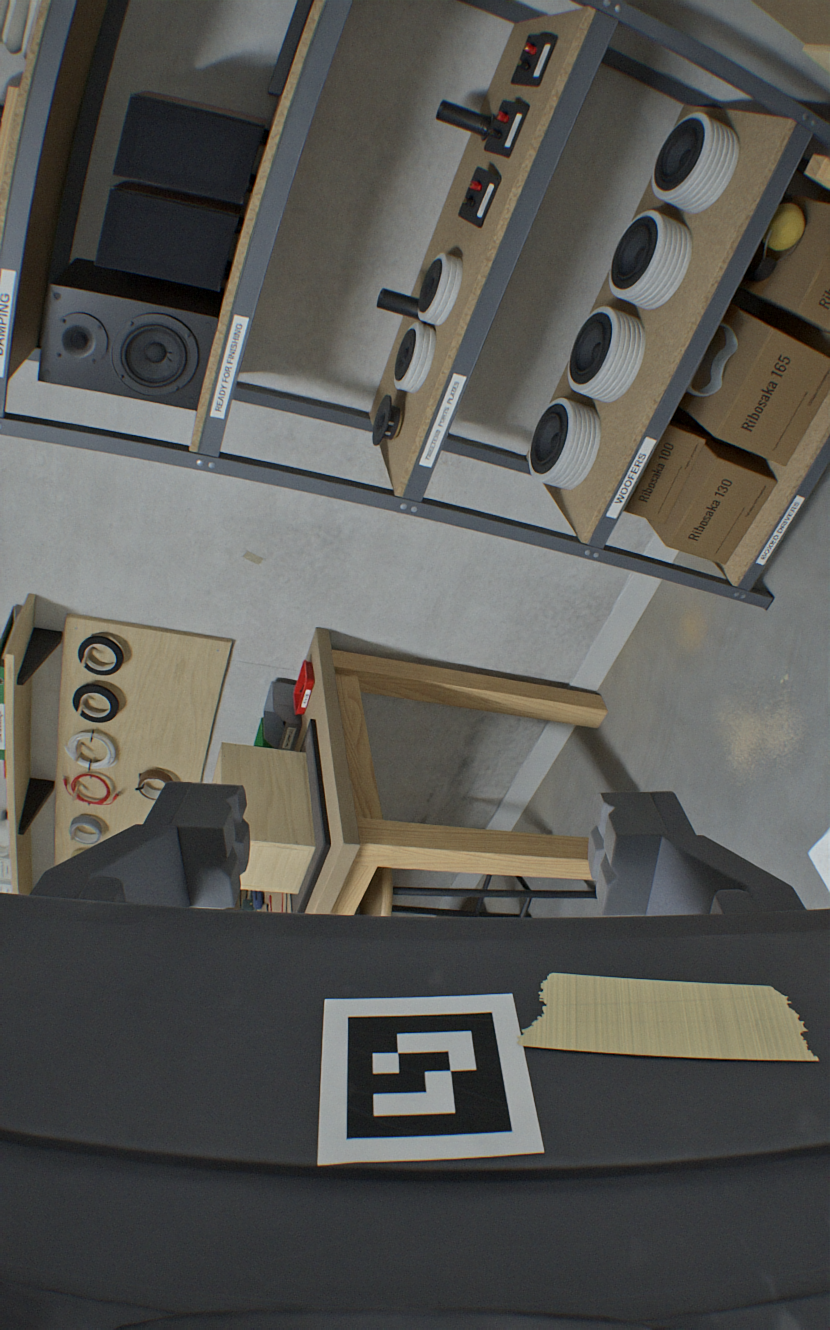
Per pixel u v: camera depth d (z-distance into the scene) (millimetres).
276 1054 77
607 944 93
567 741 2443
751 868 121
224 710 2130
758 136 1076
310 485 1316
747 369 1359
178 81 1133
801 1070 75
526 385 1671
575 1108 72
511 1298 56
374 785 1720
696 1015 82
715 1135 68
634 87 1262
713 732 1820
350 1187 66
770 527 1549
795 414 1431
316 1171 66
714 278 1178
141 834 127
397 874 2769
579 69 928
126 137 962
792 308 1290
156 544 1762
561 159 1348
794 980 87
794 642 1609
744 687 1740
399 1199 65
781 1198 63
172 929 93
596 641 2195
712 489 1519
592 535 1487
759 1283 56
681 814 137
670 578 1591
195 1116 69
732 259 1156
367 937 94
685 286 1251
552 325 1585
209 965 88
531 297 1536
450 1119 70
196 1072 74
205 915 97
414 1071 76
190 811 134
